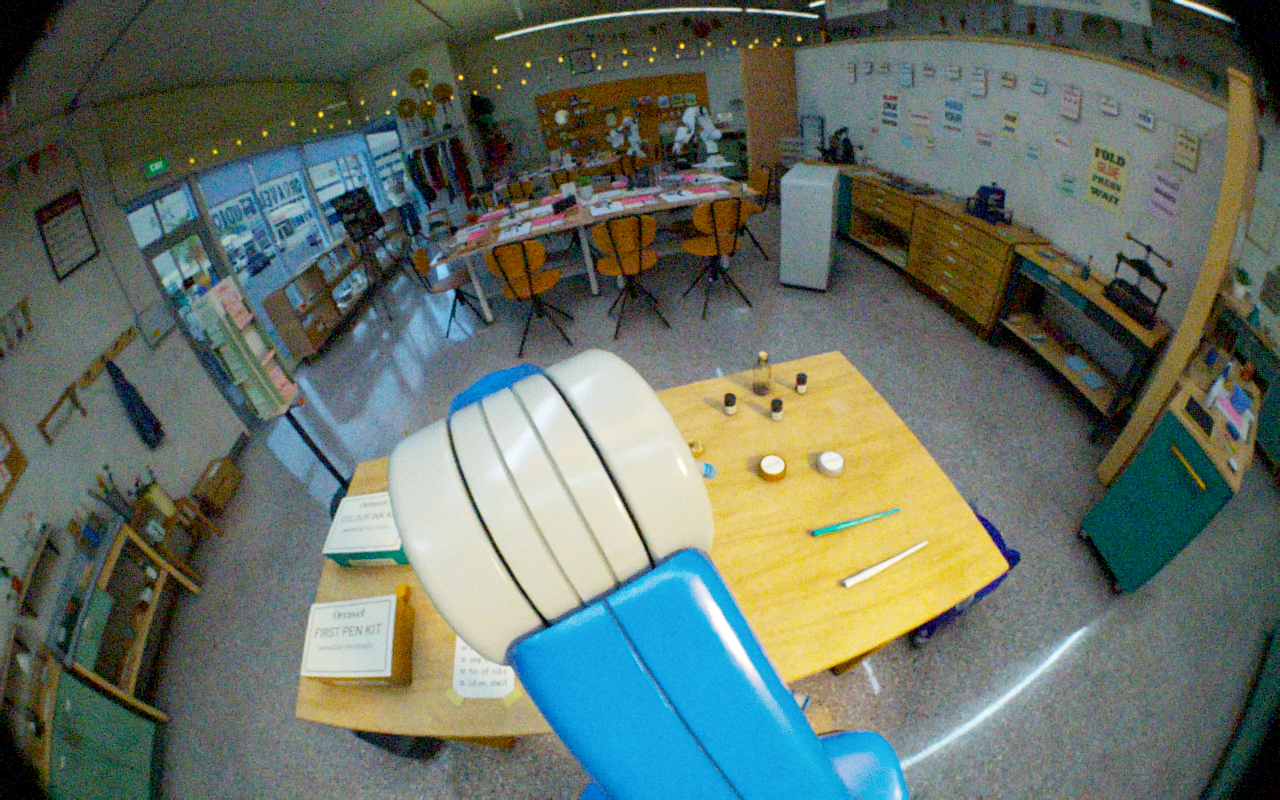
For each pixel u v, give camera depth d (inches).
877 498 24.88
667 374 94.20
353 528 26.31
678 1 202.02
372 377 118.79
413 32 145.95
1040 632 34.98
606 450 4.47
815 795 3.75
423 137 216.16
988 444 62.78
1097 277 50.75
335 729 39.61
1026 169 65.29
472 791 34.95
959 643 39.44
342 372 127.14
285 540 70.30
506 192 173.10
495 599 3.91
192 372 82.23
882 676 39.95
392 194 229.52
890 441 28.25
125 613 35.81
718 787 3.70
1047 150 55.30
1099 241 50.43
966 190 83.16
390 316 158.00
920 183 110.98
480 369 109.15
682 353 99.64
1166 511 22.55
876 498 24.90
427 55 184.67
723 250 100.23
